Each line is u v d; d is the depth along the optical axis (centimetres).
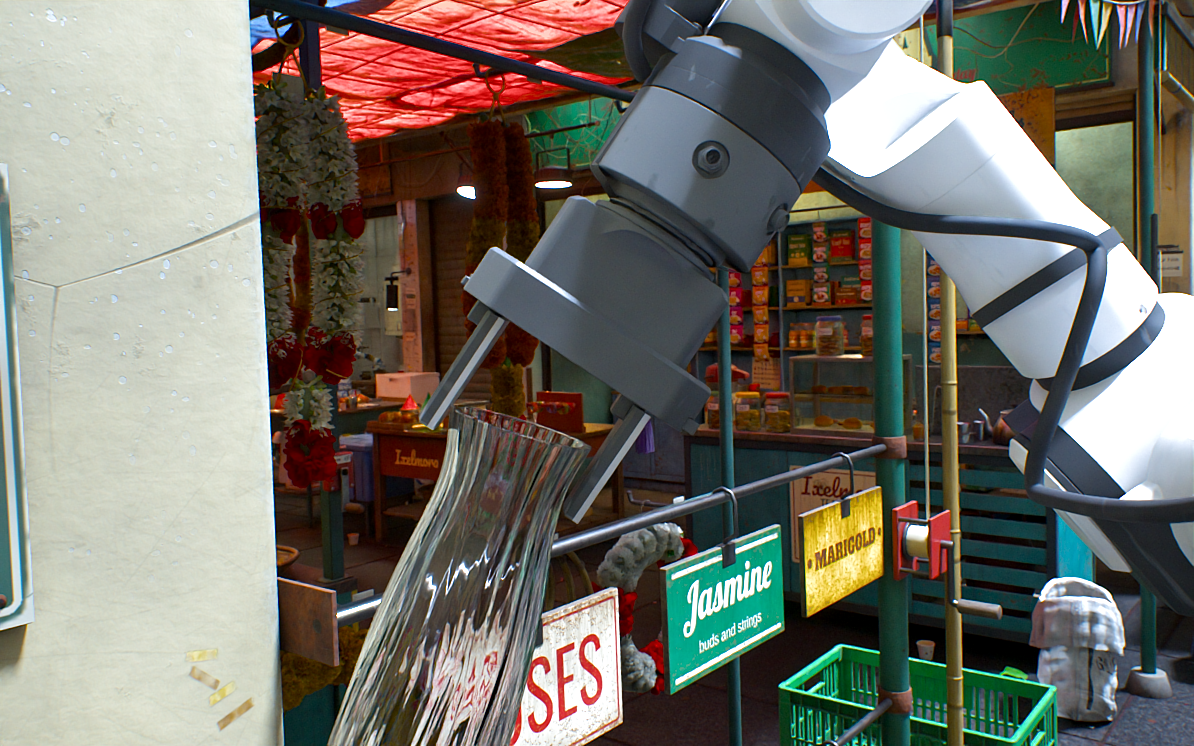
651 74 43.0
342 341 120.5
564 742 99.5
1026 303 44.0
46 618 65.3
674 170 40.0
